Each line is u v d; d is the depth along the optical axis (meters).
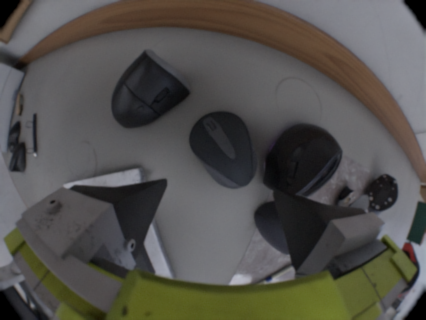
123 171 0.164
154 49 0.173
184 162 0.176
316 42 0.119
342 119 0.172
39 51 0.142
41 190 0.182
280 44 0.156
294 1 0.082
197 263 0.178
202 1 0.112
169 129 0.175
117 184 0.163
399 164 0.170
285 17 0.105
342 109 0.171
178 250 0.178
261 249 0.176
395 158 0.170
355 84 0.143
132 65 0.119
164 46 0.173
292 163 0.124
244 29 0.151
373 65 0.091
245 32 0.156
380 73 0.091
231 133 0.138
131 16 0.138
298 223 0.062
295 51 0.156
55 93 0.177
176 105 0.175
